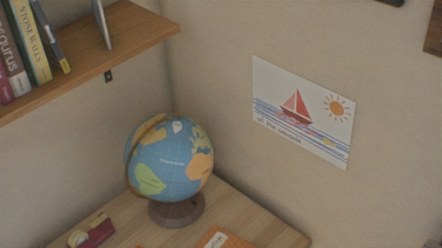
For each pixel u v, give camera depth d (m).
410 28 0.910
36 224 1.454
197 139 1.337
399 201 1.146
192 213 1.493
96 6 1.130
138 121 1.582
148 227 1.487
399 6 0.886
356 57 1.030
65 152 1.418
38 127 1.315
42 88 1.041
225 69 1.367
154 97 1.589
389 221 1.203
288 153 1.353
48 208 1.461
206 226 1.479
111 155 1.558
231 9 1.229
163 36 1.193
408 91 0.981
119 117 1.514
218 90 1.440
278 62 1.203
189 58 1.465
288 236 1.437
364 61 1.021
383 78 1.008
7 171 1.303
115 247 1.438
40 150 1.352
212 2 1.267
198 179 1.341
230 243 1.411
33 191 1.394
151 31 1.198
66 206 1.511
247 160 1.514
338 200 1.301
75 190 1.510
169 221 1.478
